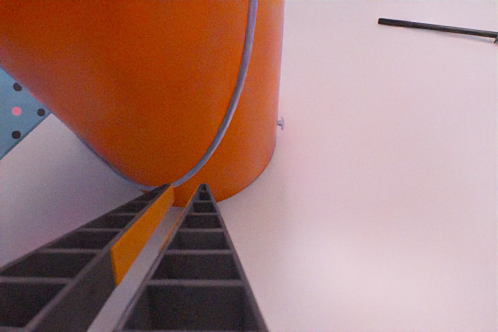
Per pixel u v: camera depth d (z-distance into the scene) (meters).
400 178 0.280
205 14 0.136
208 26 0.141
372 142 0.315
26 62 0.137
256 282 0.236
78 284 0.074
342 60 0.427
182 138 0.194
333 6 0.554
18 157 0.392
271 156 0.310
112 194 0.321
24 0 0.107
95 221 0.114
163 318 0.076
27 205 0.330
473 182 0.264
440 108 0.333
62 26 0.118
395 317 0.204
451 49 0.407
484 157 0.280
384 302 0.211
